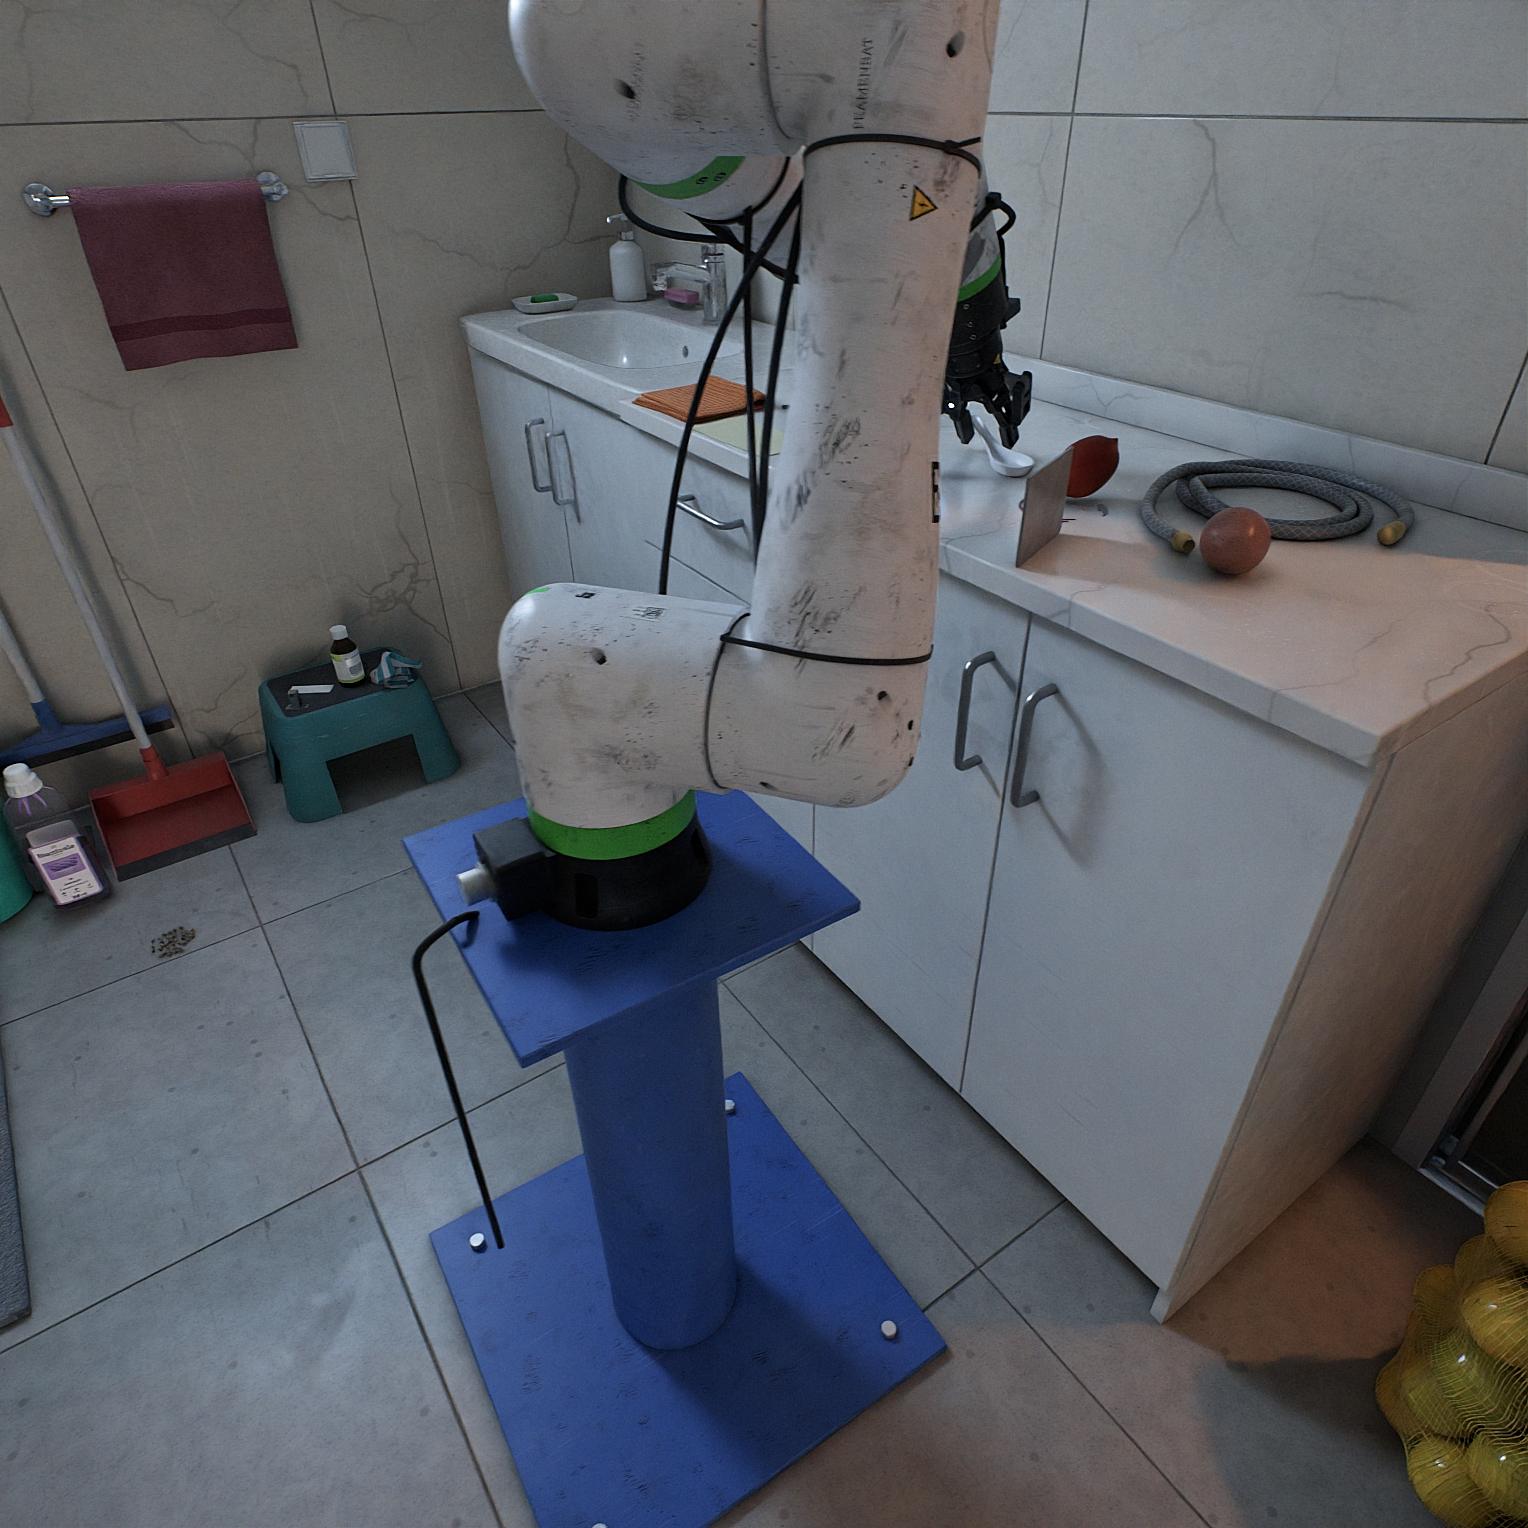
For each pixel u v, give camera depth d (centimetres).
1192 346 123.6
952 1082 137.3
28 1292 124.8
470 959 76.5
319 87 177.6
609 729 68.0
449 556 231.2
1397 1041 123.4
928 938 130.0
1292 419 116.1
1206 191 115.9
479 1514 105.2
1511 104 90.9
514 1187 136.4
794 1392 113.3
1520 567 92.7
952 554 99.0
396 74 183.2
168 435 188.6
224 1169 139.3
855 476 59.8
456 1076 151.9
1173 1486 106.6
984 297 102.5
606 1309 121.3
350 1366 117.5
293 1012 162.9
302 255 187.7
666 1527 102.9
